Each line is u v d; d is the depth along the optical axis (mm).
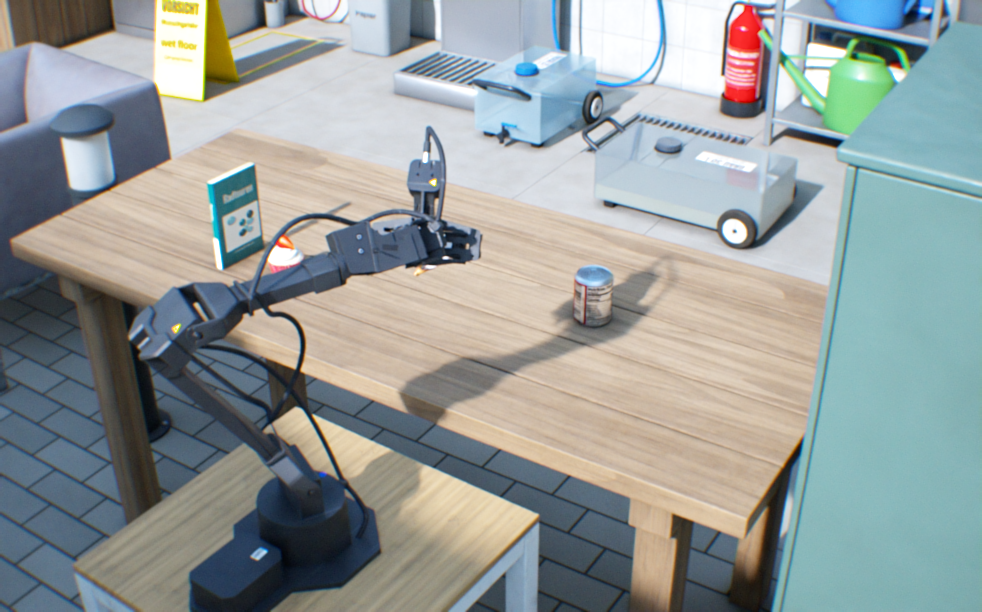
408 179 1584
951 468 1476
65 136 2569
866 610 1654
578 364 1953
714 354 1974
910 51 4551
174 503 1728
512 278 2203
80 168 2631
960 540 1514
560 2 5345
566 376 1923
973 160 1348
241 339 2062
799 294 2144
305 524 1568
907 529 1555
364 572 1604
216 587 1500
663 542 1788
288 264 2178
